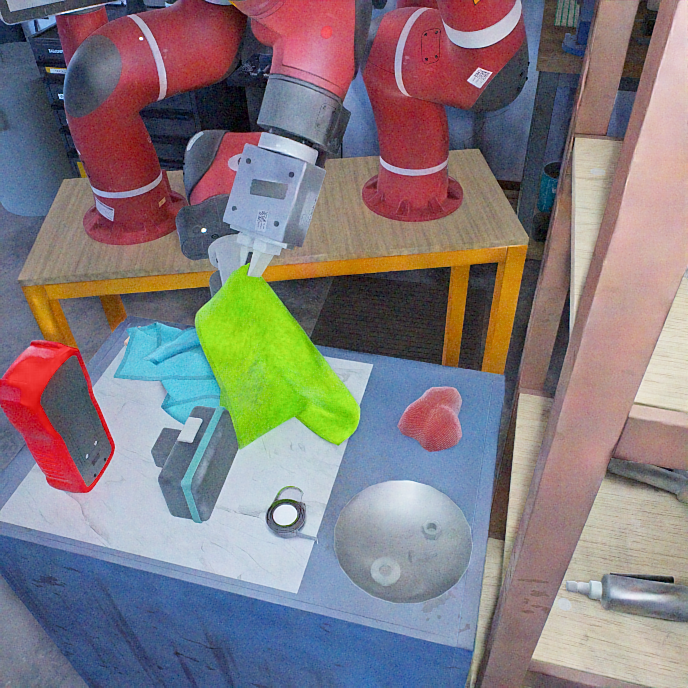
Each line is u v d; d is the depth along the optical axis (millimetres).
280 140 674
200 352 961
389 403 884
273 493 780
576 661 647
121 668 979
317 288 2554
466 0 818
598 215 551
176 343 967
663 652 651
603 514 770
